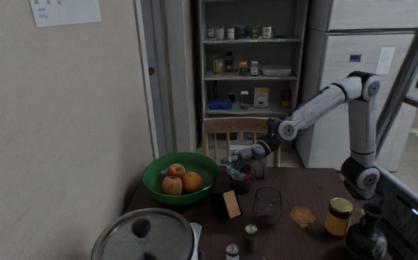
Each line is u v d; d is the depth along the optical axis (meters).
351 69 1.909
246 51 2.686
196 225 0.808
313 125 2.133
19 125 0.471
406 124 2.043
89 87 0.706
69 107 0.619
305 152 2.354
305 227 0.796
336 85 0.920
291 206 0.883
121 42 0.907
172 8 1.933
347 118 2.066
